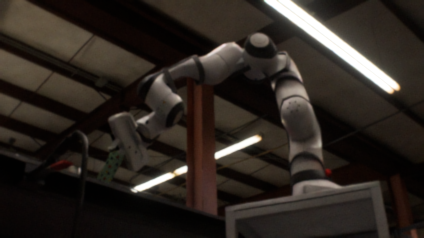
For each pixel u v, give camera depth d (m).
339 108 7.012
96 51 6.608
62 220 1.592
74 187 1.338
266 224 1.458
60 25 6.131
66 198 1.306
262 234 1.545
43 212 1.523
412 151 8.313
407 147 8.166
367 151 8.071
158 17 5.282
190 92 5.808
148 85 1.630
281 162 9.606
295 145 1.623
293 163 1.537
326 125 7.382
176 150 9.465
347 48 4.175
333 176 9.875
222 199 11.595
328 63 5.939
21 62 6.863
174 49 5.508
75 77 6.929
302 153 1.514
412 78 6.087
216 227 1.671
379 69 4.557
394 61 5.754
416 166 8.549
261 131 8.723
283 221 1.439
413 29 4.976
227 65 1.737
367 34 5.309
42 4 5.523
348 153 7.974
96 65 6.928
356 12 4.980
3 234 1.719
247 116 8.232
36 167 1.161
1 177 1.196
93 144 9.360
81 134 1.056
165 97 1.620
